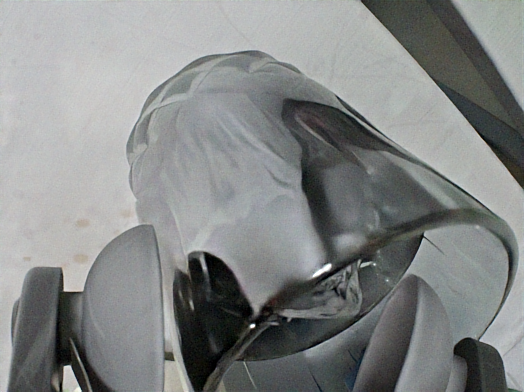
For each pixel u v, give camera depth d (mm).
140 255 75
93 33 126
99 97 138
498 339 426
